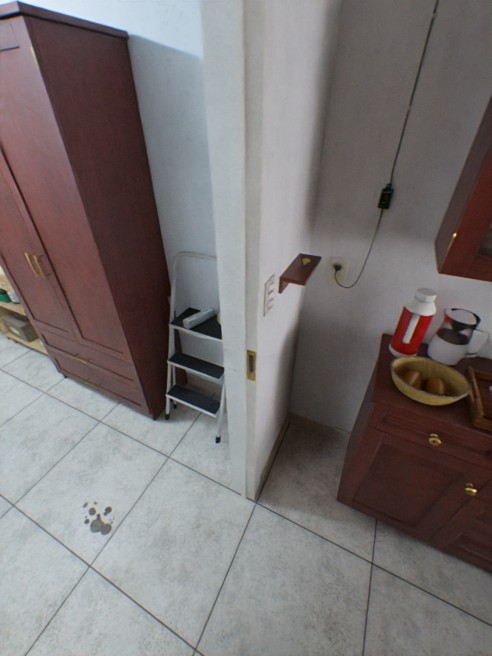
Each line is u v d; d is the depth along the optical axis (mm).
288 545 1355
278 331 1093
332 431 1760
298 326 1432
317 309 1361
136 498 1532
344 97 907
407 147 904
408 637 1112
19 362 2402
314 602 1196
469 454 940
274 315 986
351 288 1231
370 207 1037
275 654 1082
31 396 2106
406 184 955
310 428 1839
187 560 1315
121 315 1417
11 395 2116
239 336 887
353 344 1375
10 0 1223
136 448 1763
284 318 1127
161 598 1212
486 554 1162
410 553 1324
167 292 1694
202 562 1308
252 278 764
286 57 583
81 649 1099
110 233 1240
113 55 1059
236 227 691
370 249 1097
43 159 1075
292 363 1544
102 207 1174
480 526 1092
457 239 749
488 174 658
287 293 1070
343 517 1446
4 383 2214
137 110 1207
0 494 1558
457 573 1264
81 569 1294
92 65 1002
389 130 901
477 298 1040
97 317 1512
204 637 1120
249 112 559
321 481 1589
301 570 1280
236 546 1355
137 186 1306
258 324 844
